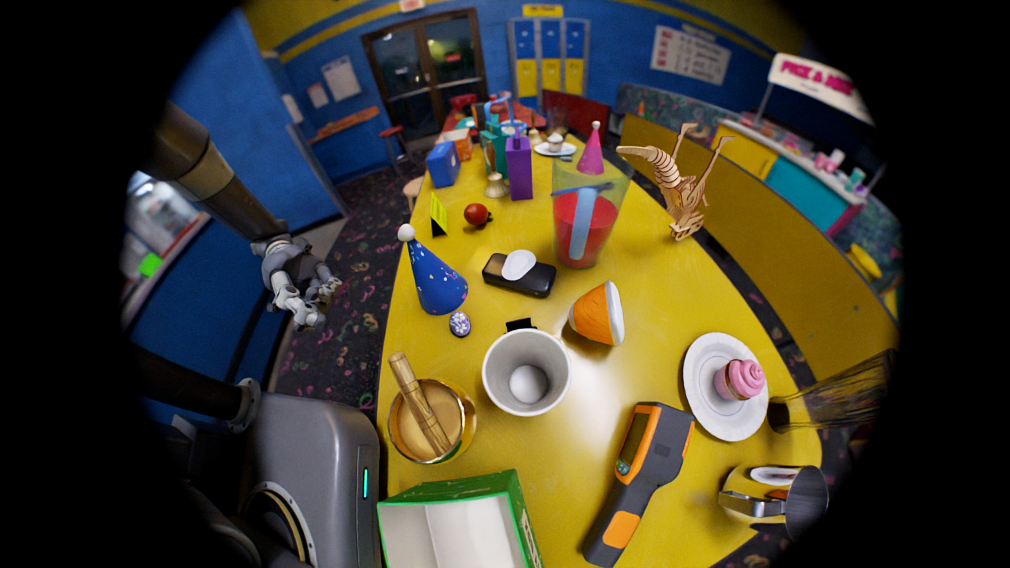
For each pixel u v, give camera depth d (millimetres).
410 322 365
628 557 126
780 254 392
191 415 358
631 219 491
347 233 1925
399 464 221
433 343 336
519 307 366
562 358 212
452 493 150
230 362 683
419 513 168
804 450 127
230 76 613
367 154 2754
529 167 498
